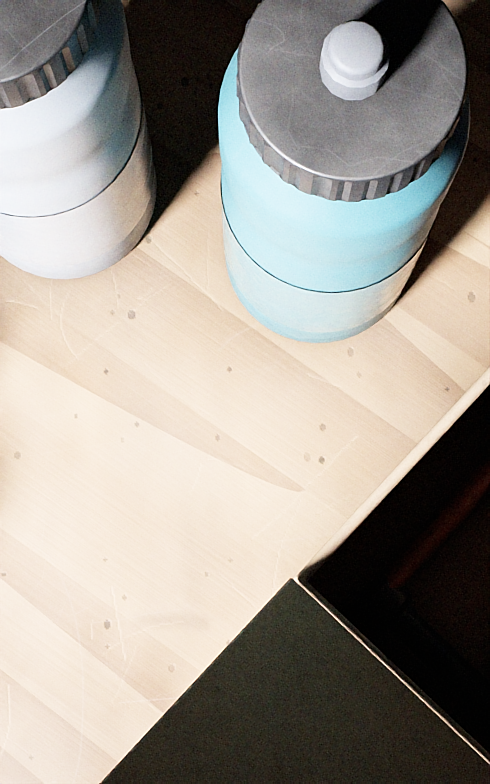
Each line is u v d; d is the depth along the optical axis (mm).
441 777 492
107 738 600
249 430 615
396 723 498
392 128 416
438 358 619
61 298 620
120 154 513
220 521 610
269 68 417
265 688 470
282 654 487
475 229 626
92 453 613
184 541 609
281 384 617
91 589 606
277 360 618
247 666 473
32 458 612
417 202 447
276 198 445
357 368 618
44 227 536
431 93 417
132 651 604
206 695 452
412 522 607
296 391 617
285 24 419
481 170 629
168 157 627
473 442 611
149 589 607
